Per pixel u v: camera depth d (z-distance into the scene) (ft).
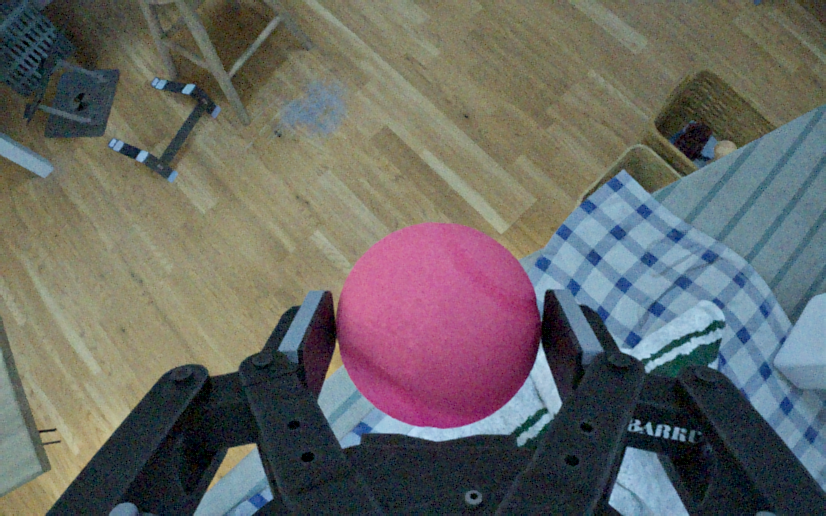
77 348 4.154
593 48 4.533
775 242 1.177
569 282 1.181
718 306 1.148
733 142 4.041
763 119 3.652
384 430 1.127
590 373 0.350
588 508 0.217
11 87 4.543
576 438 0.270
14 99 4.810
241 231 4.310
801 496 0.233
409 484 0.269
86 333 4.180
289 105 4.566
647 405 0.341
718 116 3.976
